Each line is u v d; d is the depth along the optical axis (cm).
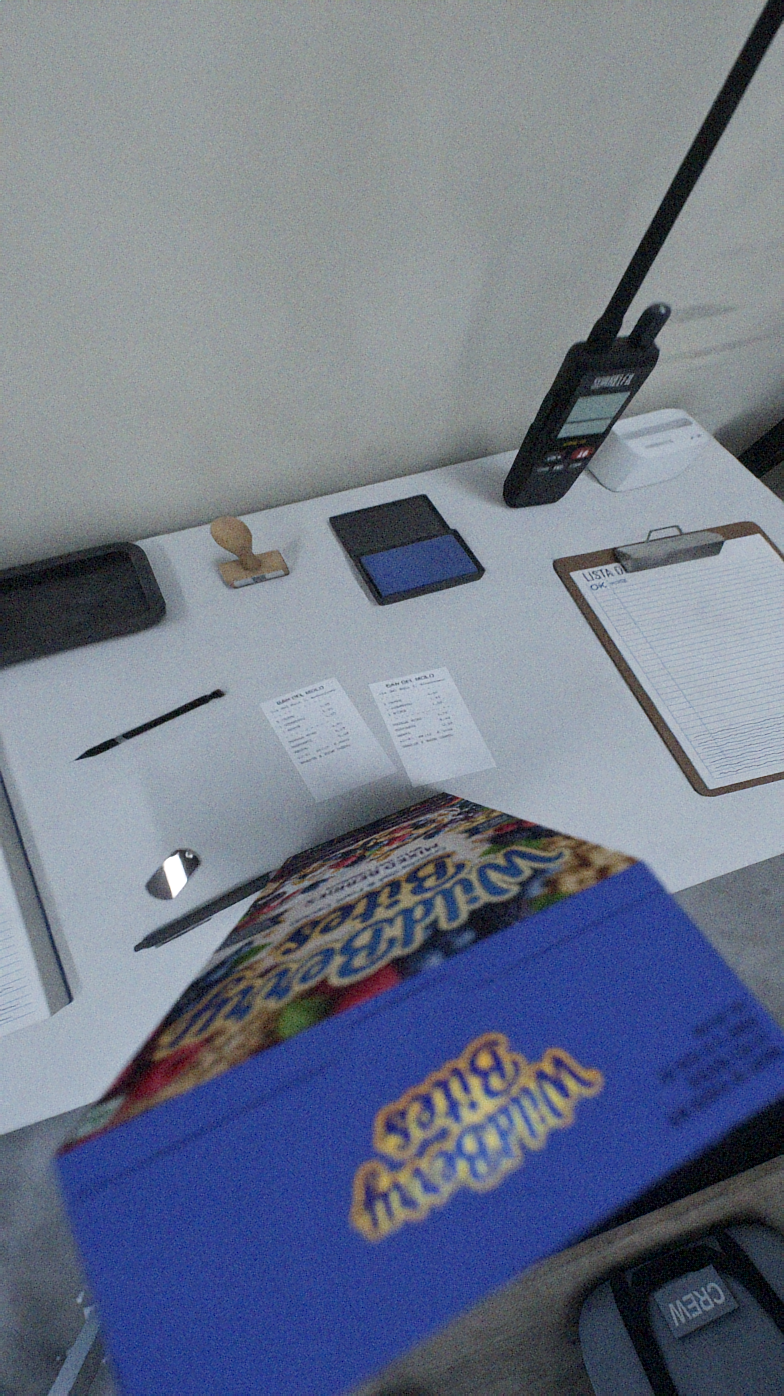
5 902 24.0
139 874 25.8
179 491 31.0
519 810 26.9
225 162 15.8
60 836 26.6
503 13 14.3
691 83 17.5
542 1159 6.2
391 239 19.7
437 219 19.5
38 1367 68.8
